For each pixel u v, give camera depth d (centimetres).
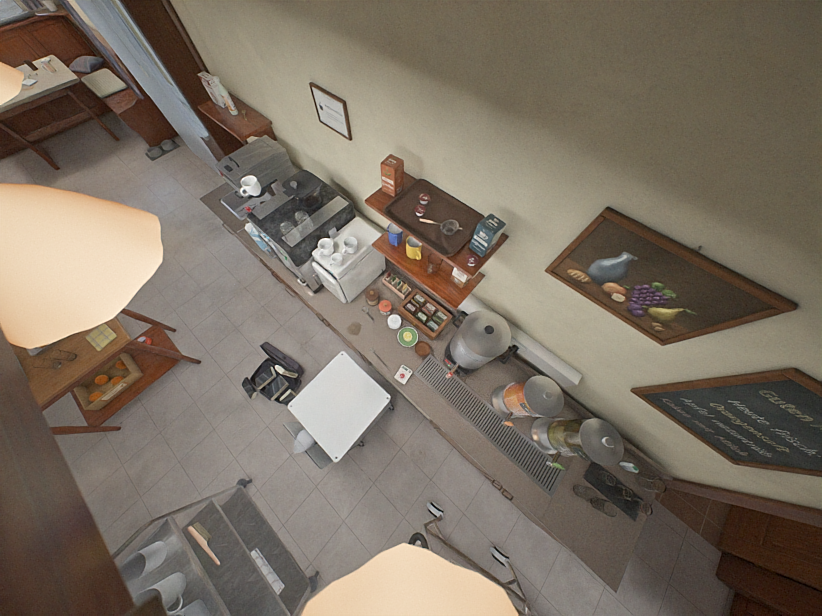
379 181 133.8
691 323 74.3
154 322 238.4
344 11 82.3
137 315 222.7
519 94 65.6
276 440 221.0
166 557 124.9
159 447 219.2
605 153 61.9
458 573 29.2
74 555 13.7
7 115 310.8
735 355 73.5
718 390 83.1
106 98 356.4
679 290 70.4
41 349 170.1
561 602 178.7
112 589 13.8
